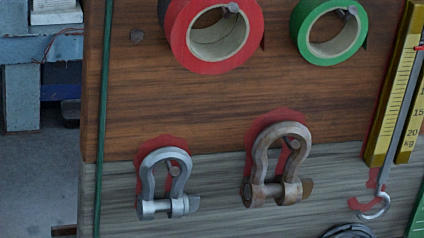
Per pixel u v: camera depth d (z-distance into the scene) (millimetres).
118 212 639
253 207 640
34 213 2186
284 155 653
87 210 628
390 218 740
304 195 662
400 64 609
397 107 634
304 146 626
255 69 594
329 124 648
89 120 578
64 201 2240
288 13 573
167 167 597
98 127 584
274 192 646
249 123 623
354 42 580
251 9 515
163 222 659
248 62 589
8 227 2129
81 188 619
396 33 612
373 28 603
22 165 2338
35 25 2290
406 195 728
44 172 2326
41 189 2267
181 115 600
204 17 556
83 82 573
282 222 700
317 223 714
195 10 503
